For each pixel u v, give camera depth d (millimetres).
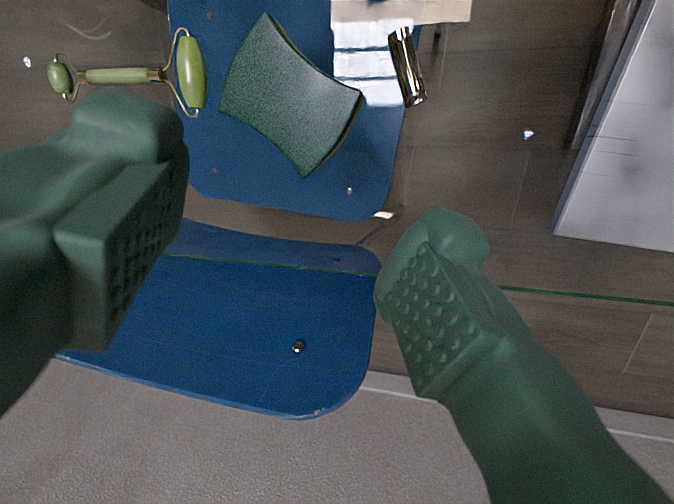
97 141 51
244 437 989
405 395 1138
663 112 180
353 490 846
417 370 65
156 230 56
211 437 988
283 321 321
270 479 871
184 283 365
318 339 299
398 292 80
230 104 217
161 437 987
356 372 265
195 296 351
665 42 168
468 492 843
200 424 1031
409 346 70
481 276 75
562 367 55
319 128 211
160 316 326
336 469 898
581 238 216
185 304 341
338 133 209
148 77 235
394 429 1019
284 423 1037
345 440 982
